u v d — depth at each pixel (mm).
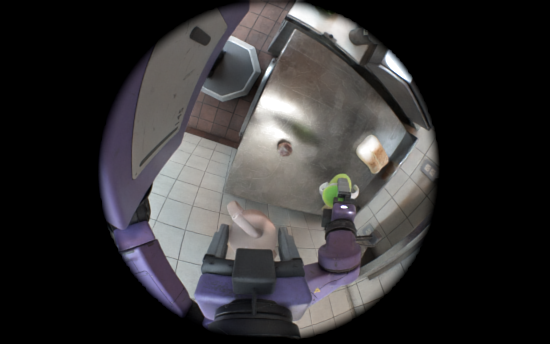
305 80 424
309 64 391
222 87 953
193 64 139
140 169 132
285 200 751
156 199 624
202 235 619
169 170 813
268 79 416
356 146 597
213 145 1268
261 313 68
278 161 604
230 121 1366
